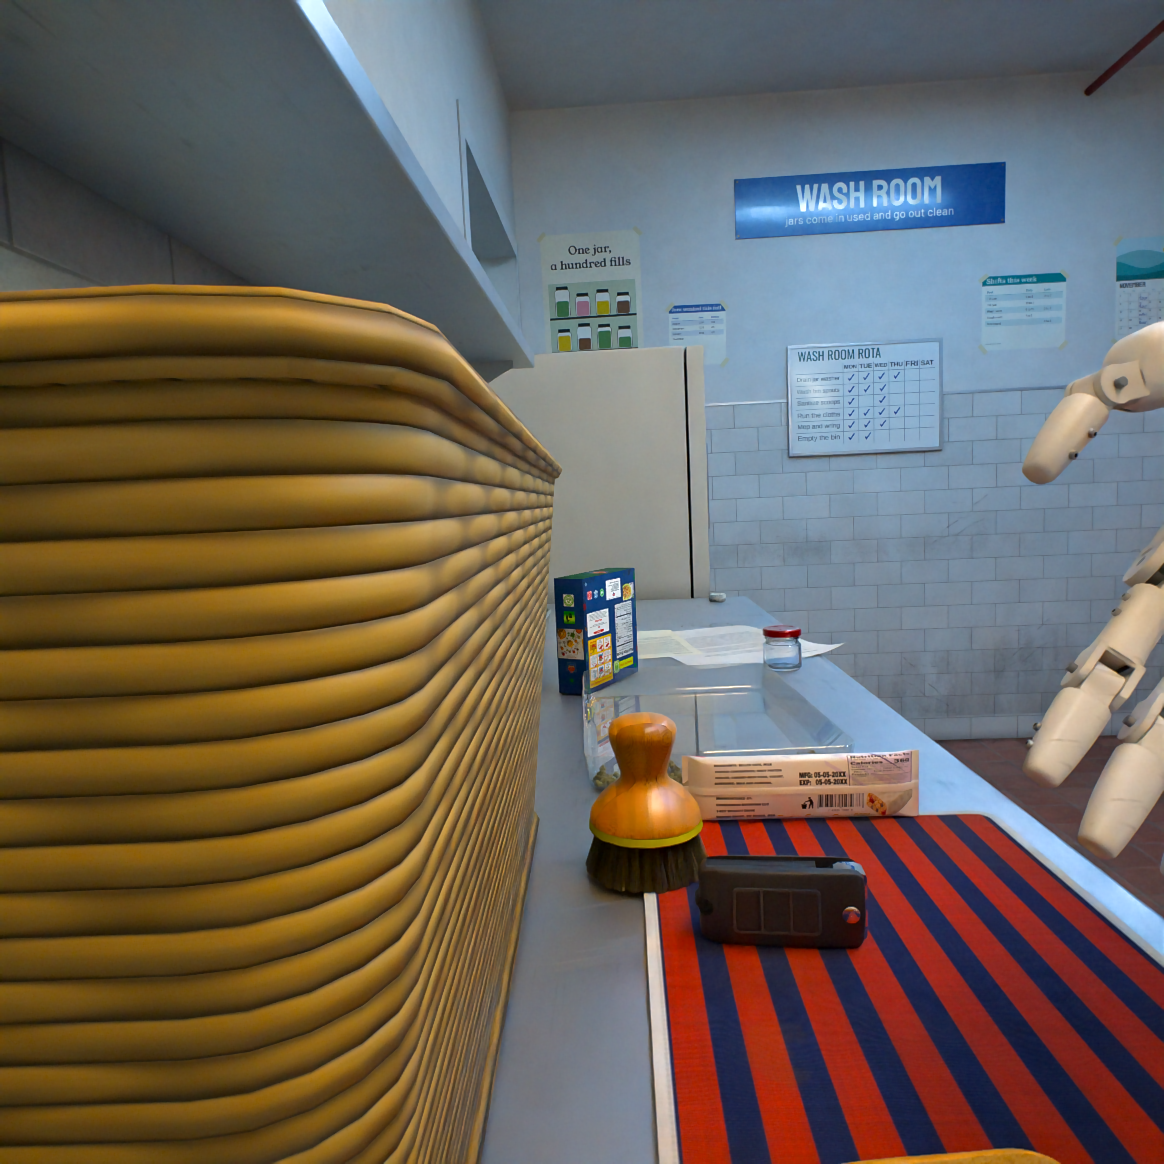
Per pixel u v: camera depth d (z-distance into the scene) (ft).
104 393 0.317
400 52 5.216
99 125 1.710
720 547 11.361
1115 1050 0.957
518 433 0.747
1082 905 1.287
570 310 11.122
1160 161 10.559
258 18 1.368
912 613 11.330
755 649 3.562
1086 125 10.556
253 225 2.336
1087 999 1.053
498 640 0.801
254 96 1.621
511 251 10.690
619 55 9.634
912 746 2.148
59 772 0.351
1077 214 10.677
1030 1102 0.882
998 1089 0.903
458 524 0.519
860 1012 1.047
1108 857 0.684
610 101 10.732
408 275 2.901
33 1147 0.393
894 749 2.130
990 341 10.898
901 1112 0.876
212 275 2.635
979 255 10.791
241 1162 0.399
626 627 3.129
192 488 0.327
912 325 10.927
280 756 0.362
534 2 8.545
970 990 1.083
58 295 0.305
